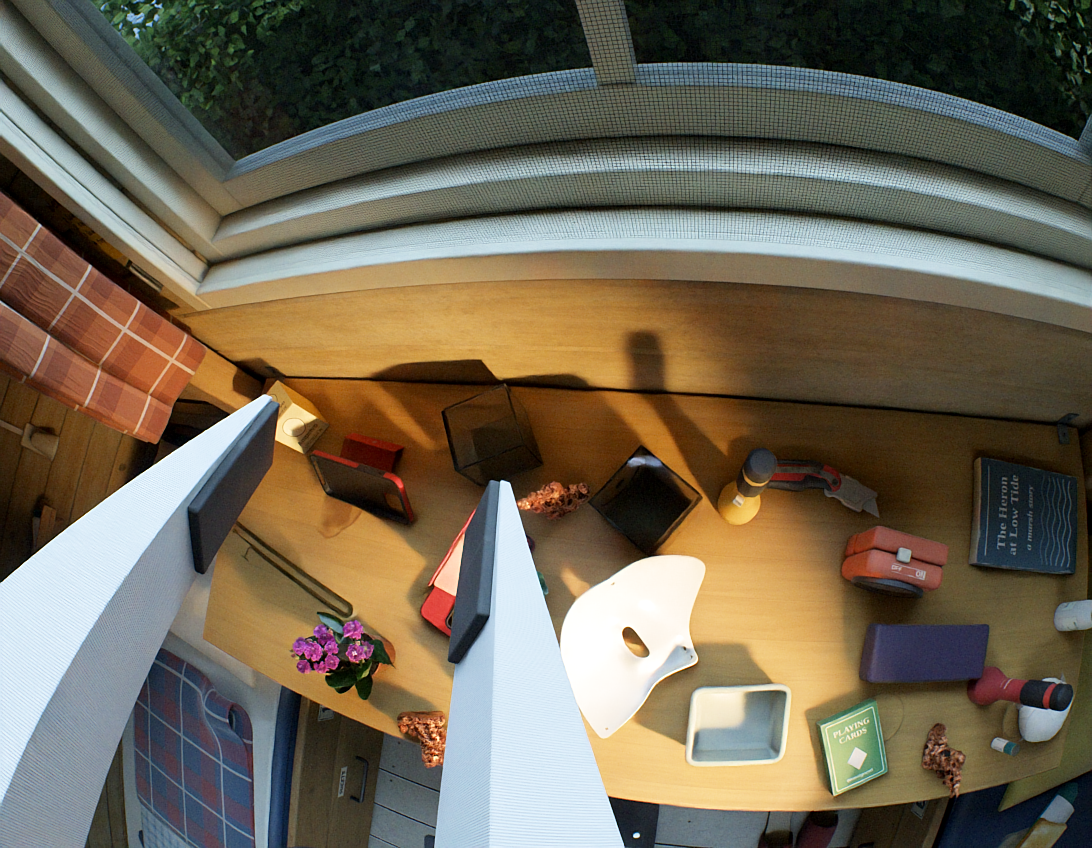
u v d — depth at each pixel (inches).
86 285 12.57
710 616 18.00
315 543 24.47
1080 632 10.64
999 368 13.21
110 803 34.50
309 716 35.20
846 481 17.69
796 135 9.60
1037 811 12.49
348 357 25.23
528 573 2.95
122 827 34.47
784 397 20.40
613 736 17.15
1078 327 7.47
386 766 45.86
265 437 3.24
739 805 14.35
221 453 2.63
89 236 15.46
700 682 17.07
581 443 22.38
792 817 32.36
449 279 13.80
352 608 22.49
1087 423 13.66
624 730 17.13
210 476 2.53
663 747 16.39
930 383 15.90
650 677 16.62
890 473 17.56
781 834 31.47
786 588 17.44
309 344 24.39
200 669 38.73
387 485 22.33
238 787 32.07
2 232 8.53
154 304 17.67
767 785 14.36
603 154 11.37
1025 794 12.85
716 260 10.81
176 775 33.96
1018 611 12.87
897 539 13.79
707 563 18.84
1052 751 8.85
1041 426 15.09
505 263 12.65
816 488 18.24
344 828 37.44
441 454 24.22
